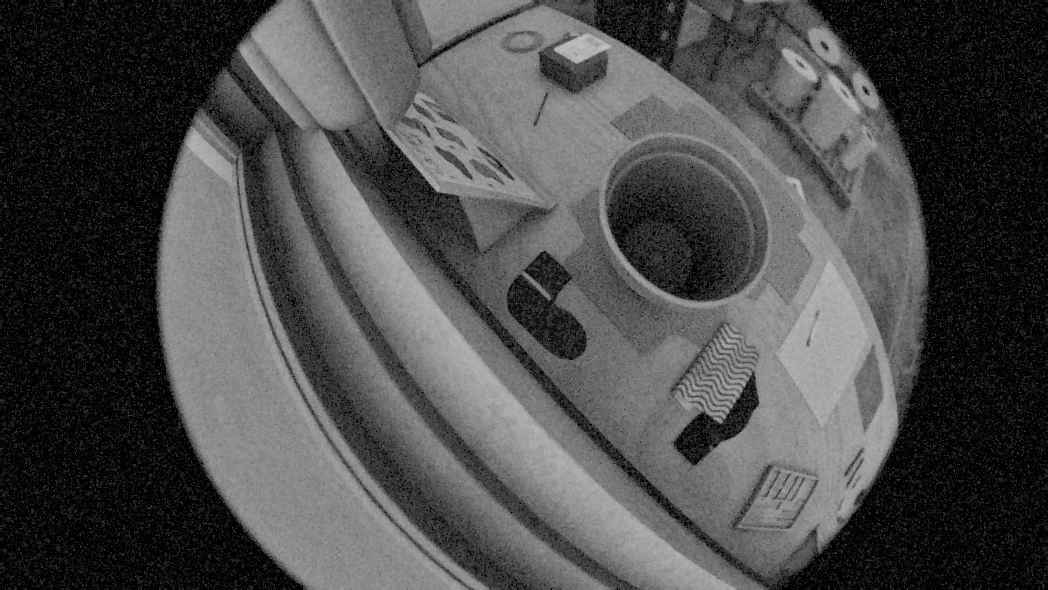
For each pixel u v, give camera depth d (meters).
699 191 0.517
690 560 0.238
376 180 0.728
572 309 0.608
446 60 0.776
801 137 1.425
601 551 0.250
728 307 0.589
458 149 0.523
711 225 0.536
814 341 0.558
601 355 0.587
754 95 1.533
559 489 0.269
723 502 0.501
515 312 0.604
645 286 0.392
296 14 0.128
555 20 0.800
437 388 0.296
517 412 0.288
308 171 0.364
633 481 0.534
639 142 0.436
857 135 1.094
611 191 0.465
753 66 1.732
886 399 0.480
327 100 0.266
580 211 0.645
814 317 0.569
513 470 0.276
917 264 1.290
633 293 0.606
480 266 0.634
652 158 0.478
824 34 0.876
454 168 0.437
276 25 0.122
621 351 0.587
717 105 1.630
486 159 0.595
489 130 0.704
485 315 0.746
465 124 0.696
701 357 0.560
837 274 0.585
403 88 0.294
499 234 0.630
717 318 0.586
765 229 0.406
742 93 1.657
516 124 0.703
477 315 0.588
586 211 0.644
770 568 0.410
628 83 0.722
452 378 0.297
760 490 0.479
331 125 0.313
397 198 1.019
